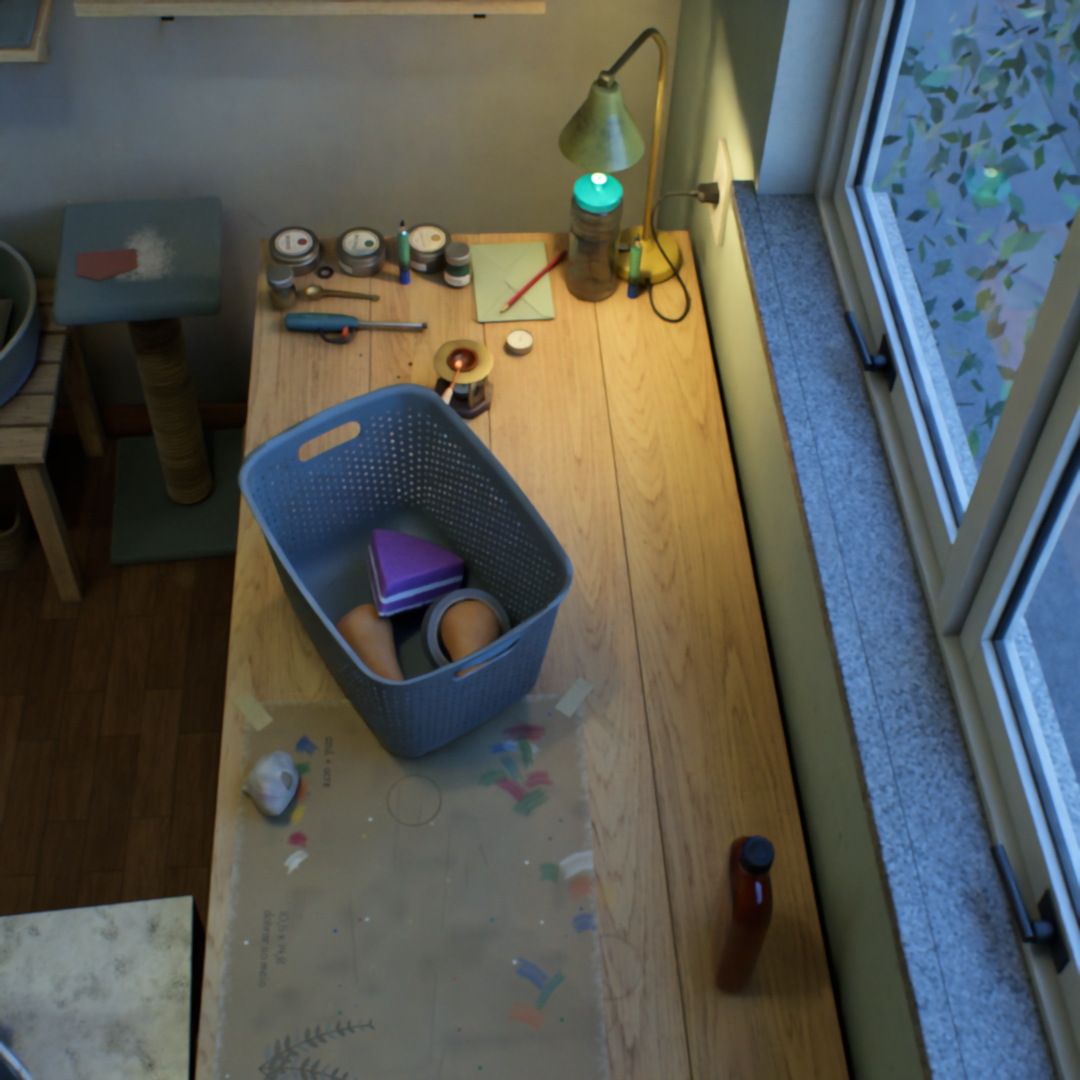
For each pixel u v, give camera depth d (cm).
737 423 202.6
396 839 162.8
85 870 240.3
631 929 157.5
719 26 206.8
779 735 173.0
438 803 165.7
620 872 161.5
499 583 176.9
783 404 163.7
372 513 185.3
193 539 279.9
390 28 236.9
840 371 167.3
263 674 175.3
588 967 154.6
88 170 252.5
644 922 158.0
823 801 162.0
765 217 183.4
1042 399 119.4
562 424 202.1
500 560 174.7
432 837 163.1
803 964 155.9
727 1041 150.5
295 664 176.4
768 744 172.2
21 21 215.2
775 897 160.4
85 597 273.6
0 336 252.7
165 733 256.6
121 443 293.9
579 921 157.7
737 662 179.1
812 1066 149.3
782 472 176.7
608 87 182.7
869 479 157.4
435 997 152.0
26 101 241.7
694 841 164.2
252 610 181.0
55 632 268.5
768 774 169.8
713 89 212.5
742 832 165.1
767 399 183.6
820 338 170.5
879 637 144.8
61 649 266.3
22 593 273.6
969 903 127.8
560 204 265.6
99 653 266.1
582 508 193.1
